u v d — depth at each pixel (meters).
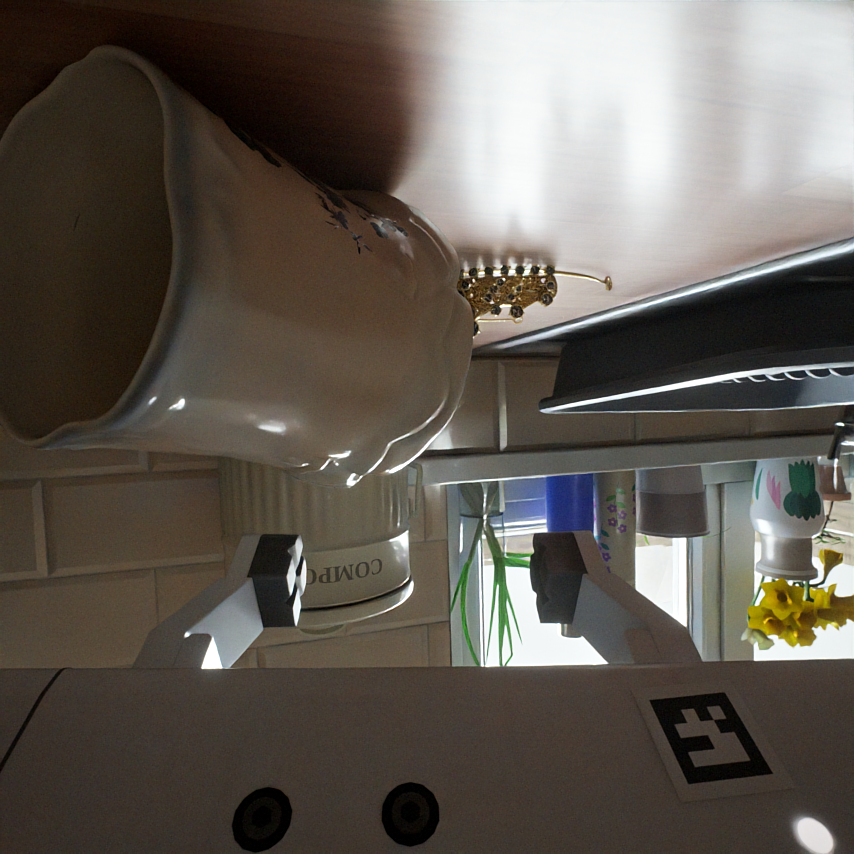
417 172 0.145
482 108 0.114
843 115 0.120
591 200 0.168
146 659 0.109
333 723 0.090
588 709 0.092
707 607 1.014
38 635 0.560
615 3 0.085
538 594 0.141
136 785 0.082
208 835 0.076
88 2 0.081
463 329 0.140
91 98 0.101
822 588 0.932
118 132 0.109
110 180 0.122
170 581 0.595
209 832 0.077
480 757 0.085
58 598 0.565
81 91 0.099
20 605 0.555
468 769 0.084
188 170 0.083
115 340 0.136
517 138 0.128
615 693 0.094
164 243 0.141
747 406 0.653
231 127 0.096
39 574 0.560
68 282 0.127
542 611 0.138
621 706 0.092
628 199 0.168
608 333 0.484
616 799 0.080
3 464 0.547
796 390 0.633
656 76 0.104
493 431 0.696
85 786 0.082
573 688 0.095
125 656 0.584
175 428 0.098
